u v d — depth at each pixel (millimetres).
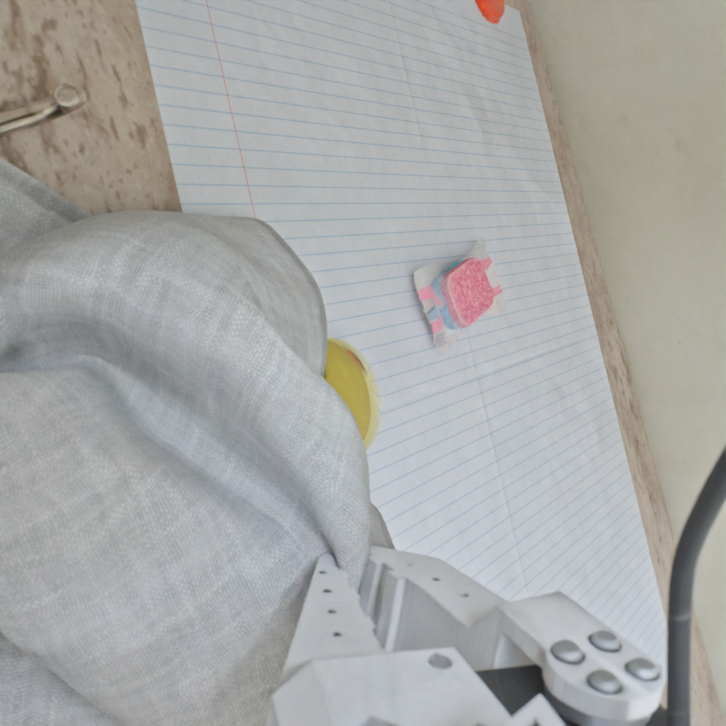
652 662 160
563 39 571
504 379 427
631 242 572
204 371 195
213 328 191
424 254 390
